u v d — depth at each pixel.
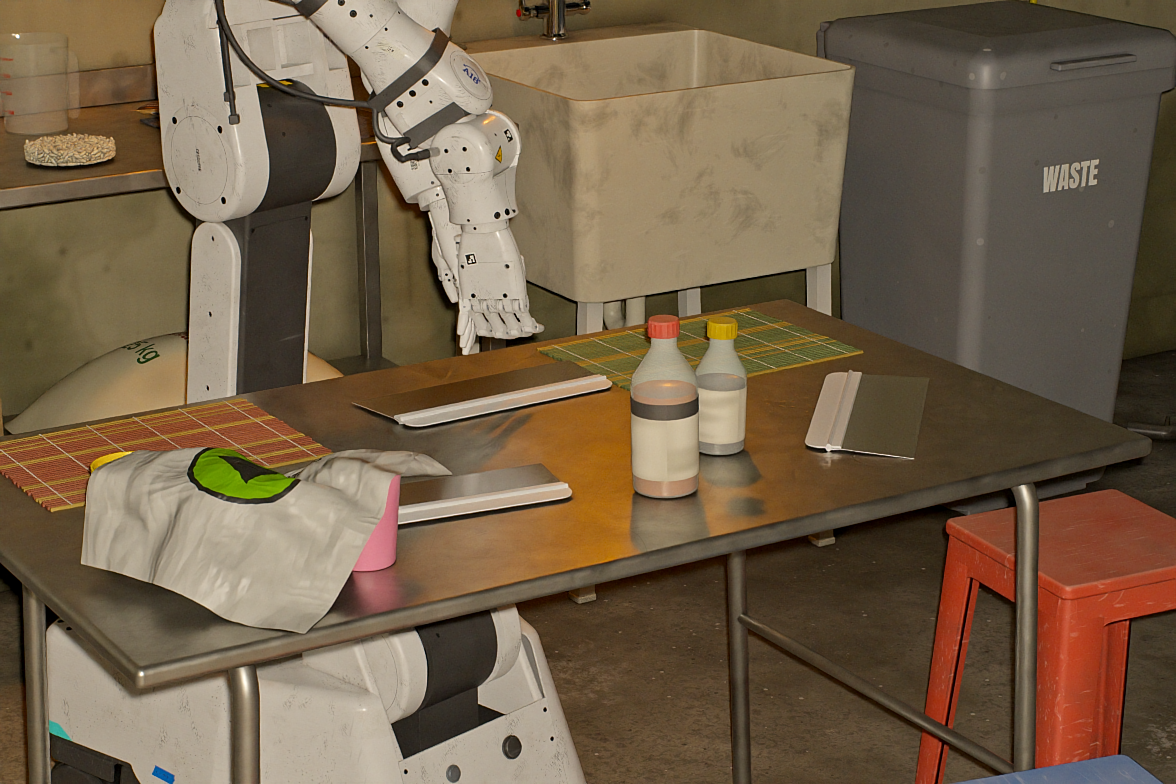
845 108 4.305
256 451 2.795
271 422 2.892
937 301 4.580
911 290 4.639
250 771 2.380
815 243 4.360
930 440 2.829
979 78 4.340
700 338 3.206
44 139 3.843
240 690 2.359
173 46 3.077
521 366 3.106
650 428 2.629
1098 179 4.568
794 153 4.276
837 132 4.311
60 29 4.171
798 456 2.780
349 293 4.578
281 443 2.821
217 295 3.182
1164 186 5.577
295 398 2.988
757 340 3.198
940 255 4.545
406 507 2.611
